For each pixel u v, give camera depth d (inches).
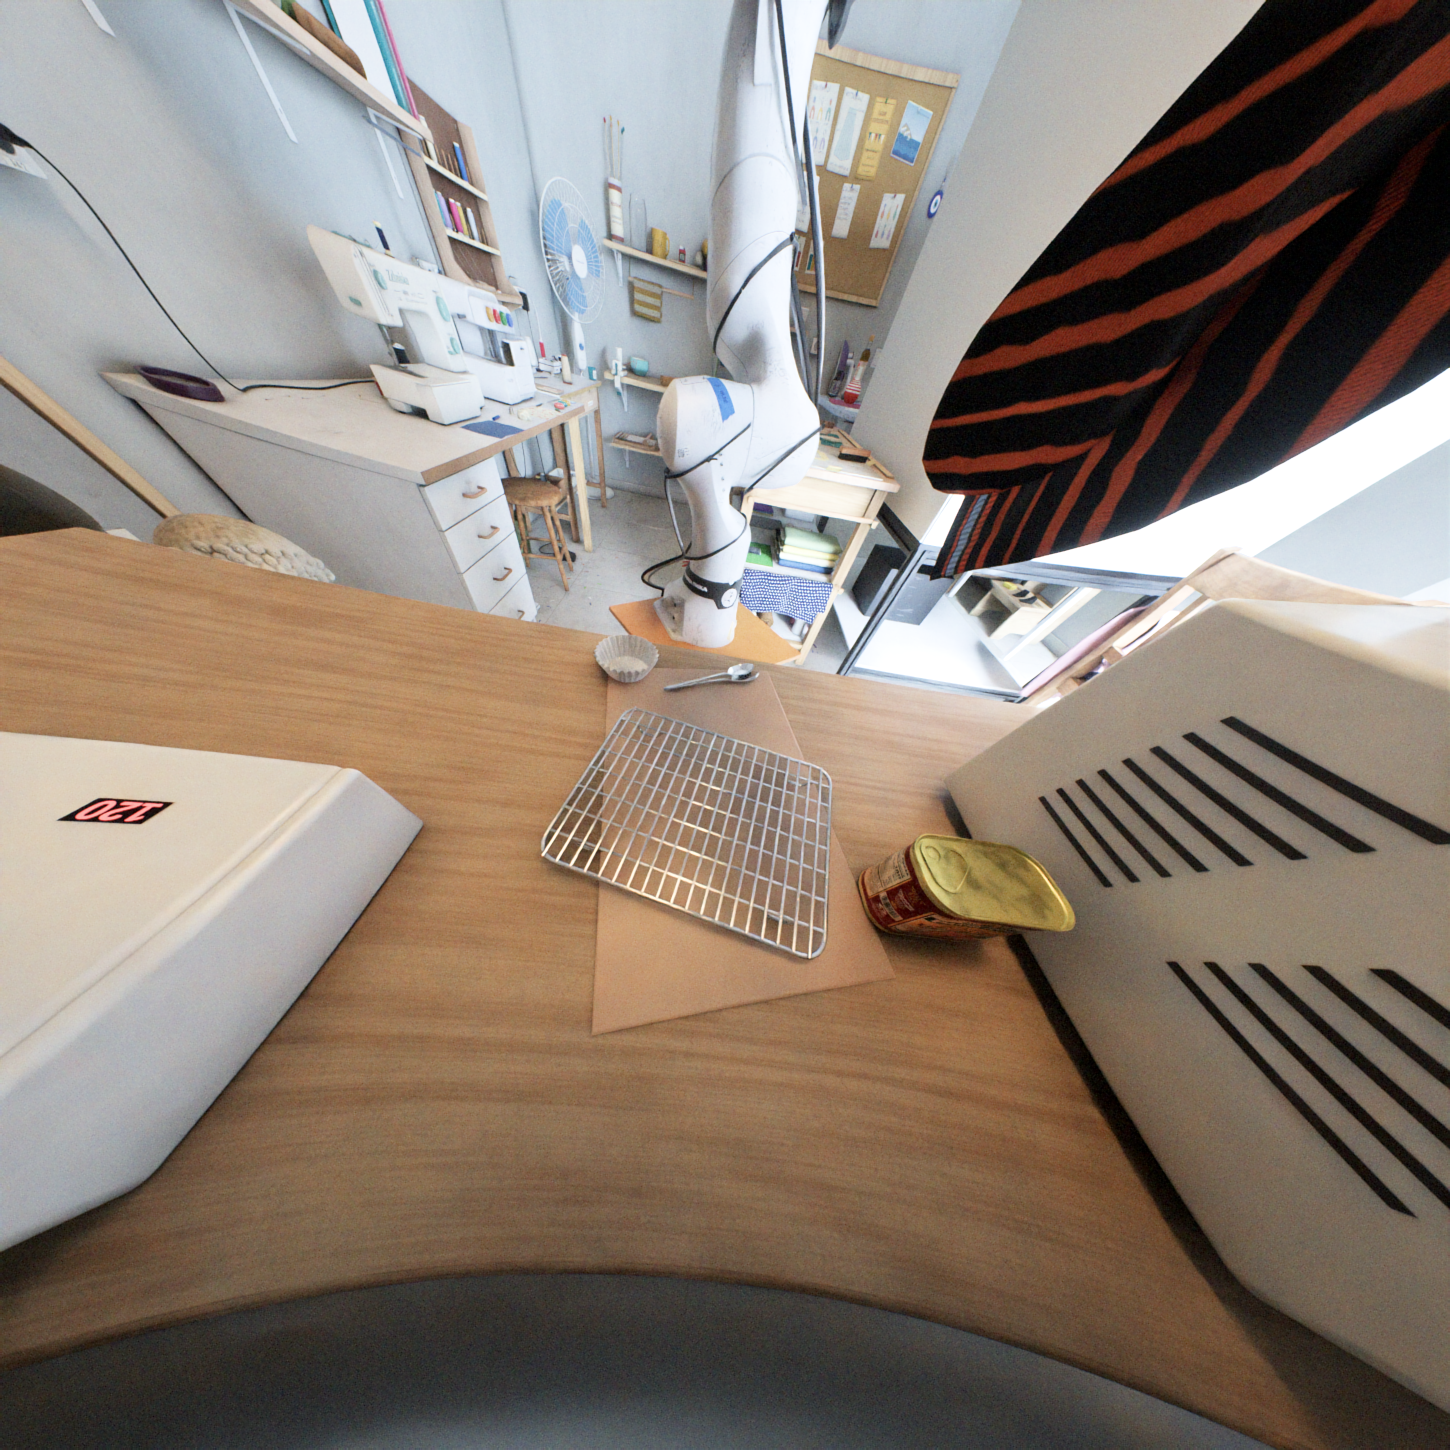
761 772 14.53
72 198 34.52
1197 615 8.84
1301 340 3.68
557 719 14.83
